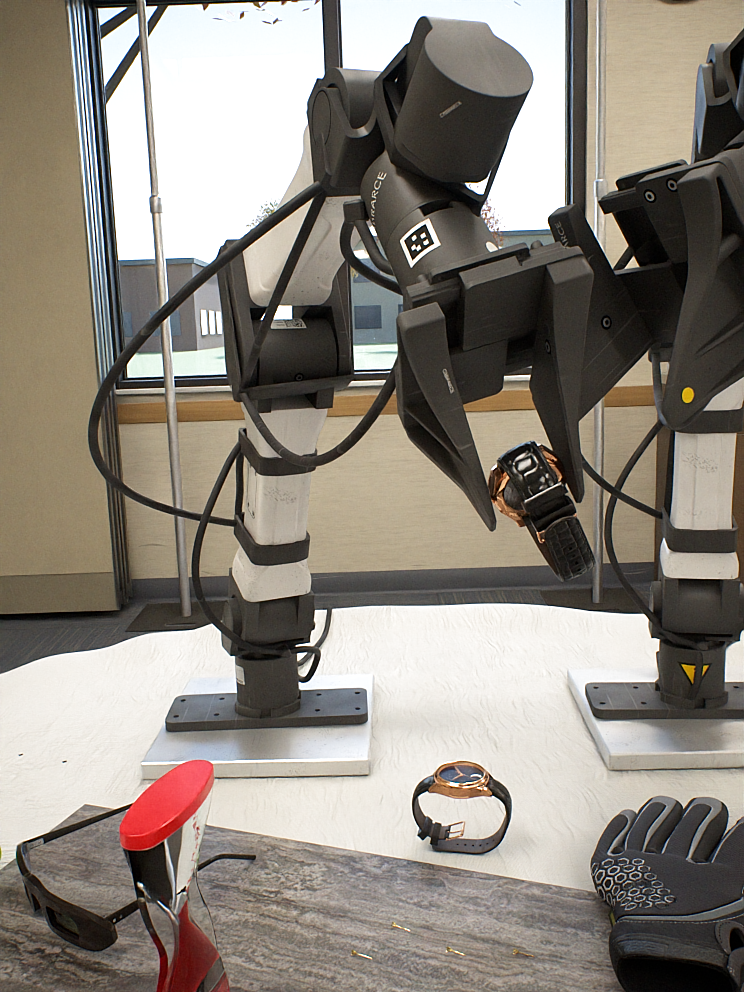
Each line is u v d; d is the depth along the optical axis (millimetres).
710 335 472
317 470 3941
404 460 3932
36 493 3686
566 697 1002
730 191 443
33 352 3588
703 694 895
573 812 768
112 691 1063
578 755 868
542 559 4006
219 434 3915
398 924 629
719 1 3609
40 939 627
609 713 901
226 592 4034
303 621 887
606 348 548
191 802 501
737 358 482
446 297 448
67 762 890
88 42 3666
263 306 744
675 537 845
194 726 907
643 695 931
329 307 768
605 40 3400
